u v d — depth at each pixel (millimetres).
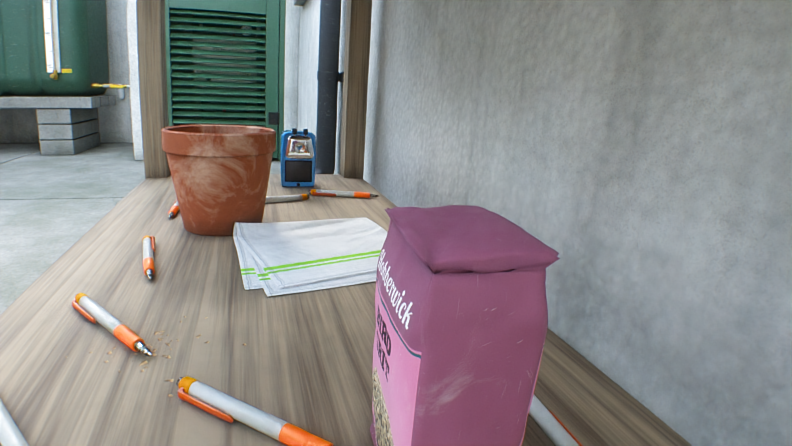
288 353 343
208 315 390
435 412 169
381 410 208
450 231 186
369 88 1134
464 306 159
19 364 291
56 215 1474
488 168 577
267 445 249
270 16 2650
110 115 3315
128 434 244
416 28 807
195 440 246
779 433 237
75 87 2603
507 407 175
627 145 356
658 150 327
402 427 177
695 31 289
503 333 164
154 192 814
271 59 2726
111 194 1807
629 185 356
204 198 573
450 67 676
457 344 162
